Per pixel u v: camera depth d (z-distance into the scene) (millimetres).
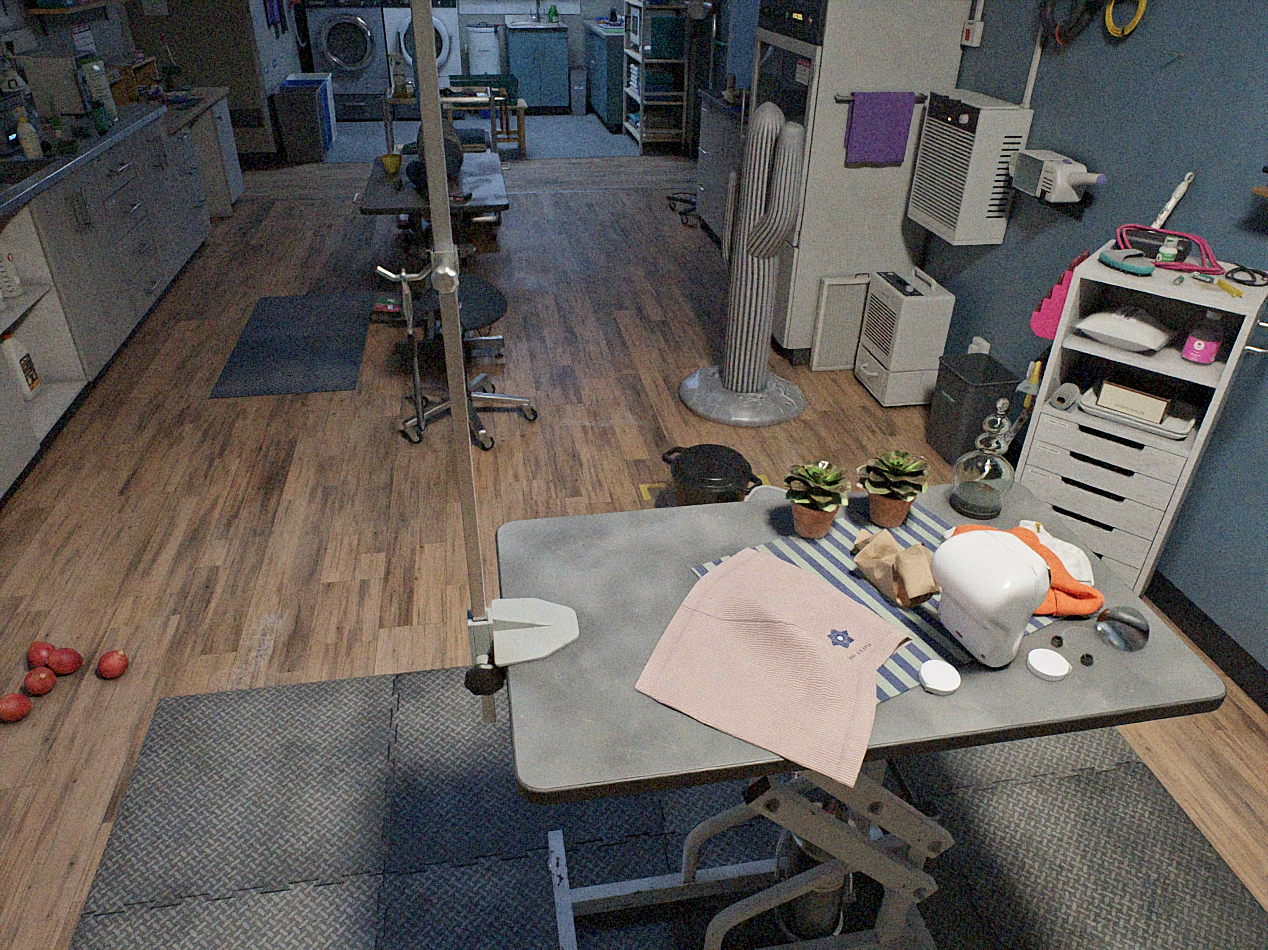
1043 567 1107
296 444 3392
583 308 4666
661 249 5559
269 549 2819
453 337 965
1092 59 2749
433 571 2740
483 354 4139
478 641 1193
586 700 1110
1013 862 1897
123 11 6601
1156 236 2202
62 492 3076
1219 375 2076
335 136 8266
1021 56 3101
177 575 2697
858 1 3292
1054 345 2243
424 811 1982
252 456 3310
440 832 1937
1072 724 1101
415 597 2632
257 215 6063
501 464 3294
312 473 3215
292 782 2041
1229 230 2297
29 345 3465
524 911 1783
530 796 999
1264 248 2197
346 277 5014
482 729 2190
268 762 2088
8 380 2951
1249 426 2286
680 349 4232
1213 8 2283
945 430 3345
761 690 1125
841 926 1721
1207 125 2337
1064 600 1250
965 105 3115
